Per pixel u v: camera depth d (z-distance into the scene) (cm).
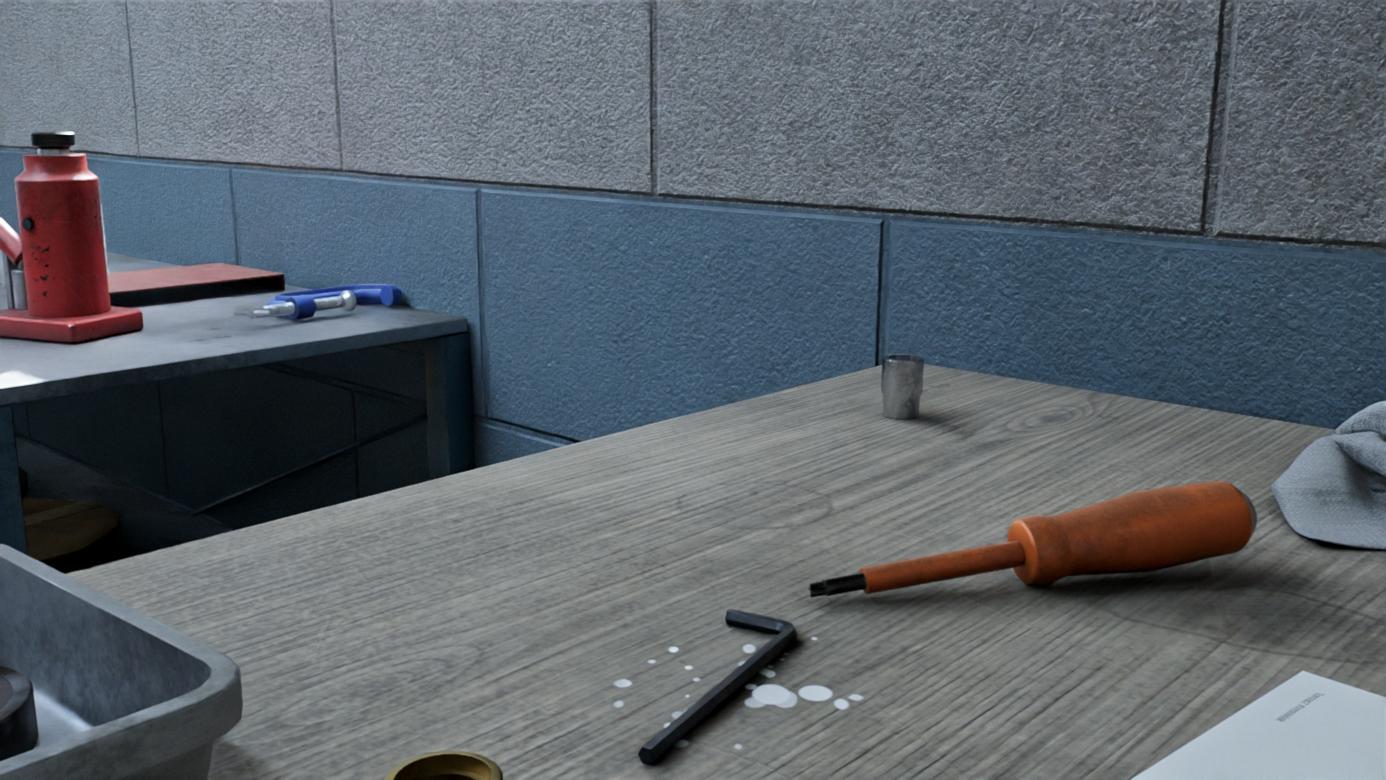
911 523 59.7
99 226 126.0
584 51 121.5
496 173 132.7
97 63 187.9
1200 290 86.4
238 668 35.2
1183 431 76.4
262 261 166.0
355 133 148.0
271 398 169.9
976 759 38.5
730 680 42.4
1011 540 52.5
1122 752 38.9
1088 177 90.4
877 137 101.5
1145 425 77.8
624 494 63.9
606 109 120.7
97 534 168.3
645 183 118.9
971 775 37.6
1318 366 82.2
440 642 46.5
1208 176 85.0
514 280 133.4
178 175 177.1
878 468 68.6
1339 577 53.3
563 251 127.7
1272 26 80.9
